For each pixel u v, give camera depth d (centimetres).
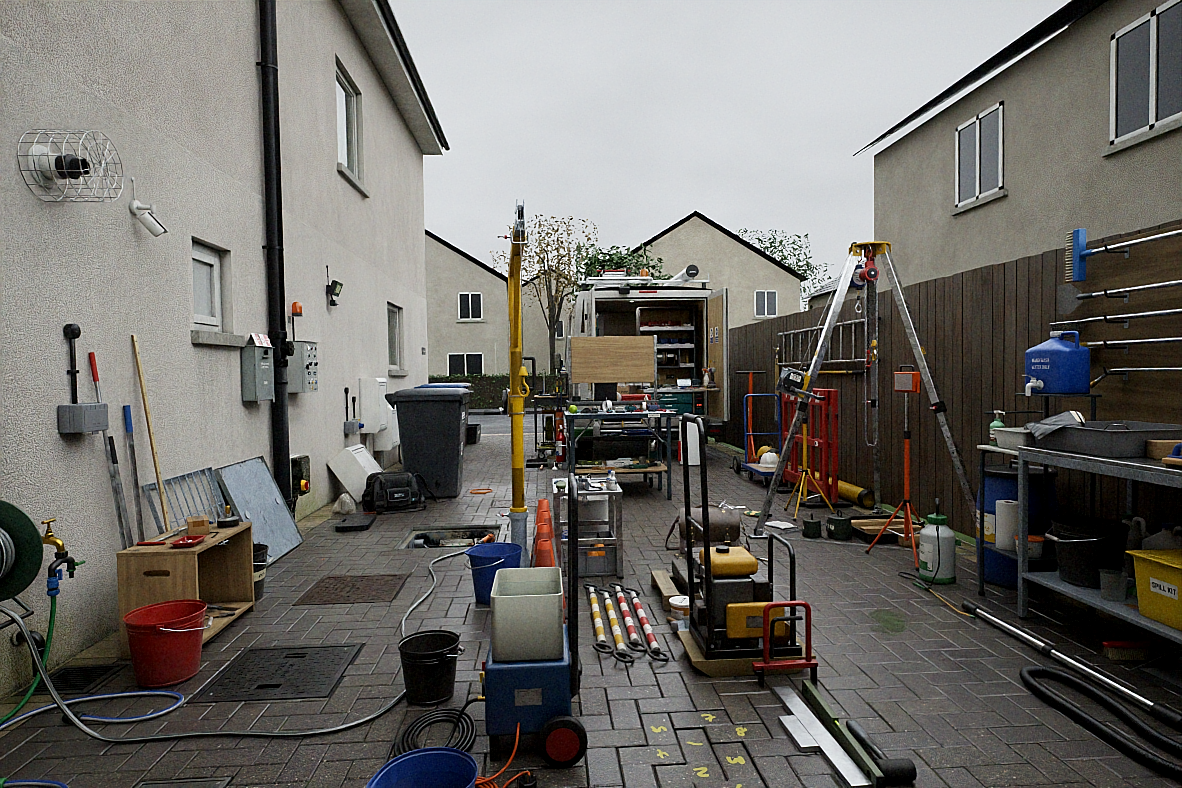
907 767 191.8
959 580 375.8
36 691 260.1
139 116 346.4
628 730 223.3
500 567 344.1
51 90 284.2
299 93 578.0
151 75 357.8
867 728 222.6
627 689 252.3
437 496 646.9
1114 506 336.4
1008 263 409.7
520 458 399.4
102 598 311.0
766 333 857.4
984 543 370.2
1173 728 219.6
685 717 231.9
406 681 243.7
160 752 214.7
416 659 239.4
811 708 235.9
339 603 353.8
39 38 277.9
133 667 260.9
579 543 386.3
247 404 465.7
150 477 350.0
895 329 542.7
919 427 510.8
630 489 684.0
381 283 859.4
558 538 385.2
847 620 318.4
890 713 231.9
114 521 320.5
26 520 222.6
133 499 335.5
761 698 243.6
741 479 736.1
